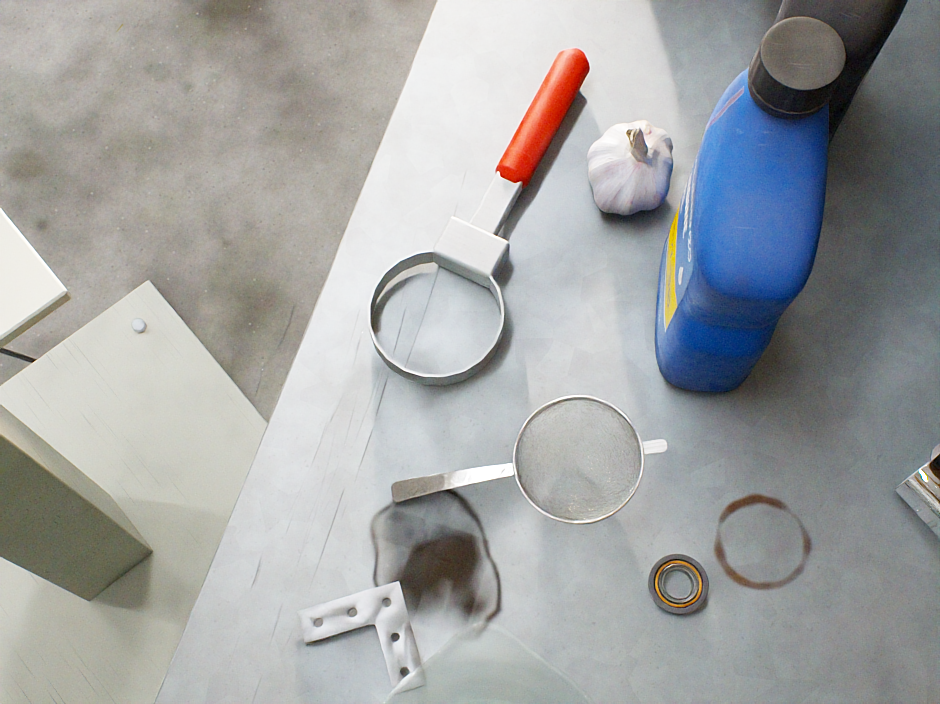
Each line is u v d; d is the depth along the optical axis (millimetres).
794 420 763
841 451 757
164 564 1625
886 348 778
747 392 769
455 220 781
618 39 846
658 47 844
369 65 1872
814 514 745
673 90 834
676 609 720
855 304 787
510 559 736
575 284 791
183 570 1623
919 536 742
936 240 801
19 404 1692
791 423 763
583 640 722
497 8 853
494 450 757
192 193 1805
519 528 742
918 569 736
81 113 1844
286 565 734
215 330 1739
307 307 1751
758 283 617
